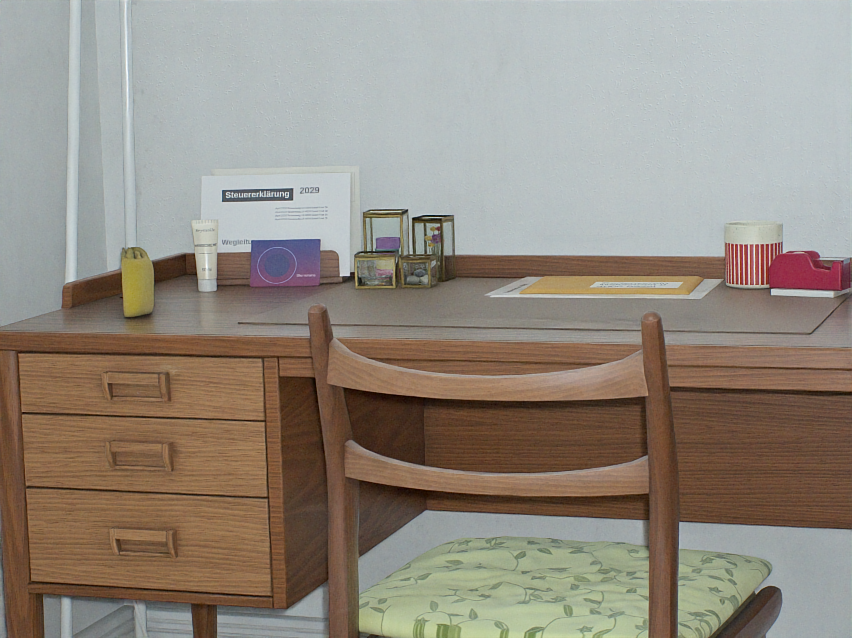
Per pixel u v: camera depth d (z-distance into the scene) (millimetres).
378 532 3097
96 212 3525
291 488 2776
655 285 3031
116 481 2823
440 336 2678
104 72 3518
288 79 3420
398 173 3384
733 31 3189
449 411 3274
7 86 3241
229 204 3292
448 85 3338
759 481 3138
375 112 3382
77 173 3353
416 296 3052
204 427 2771
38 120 3334
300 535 2808
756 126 3198
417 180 3376
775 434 3121
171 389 2779
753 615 2560
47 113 3361
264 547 2769
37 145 3333
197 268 3195
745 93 3196
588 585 2476
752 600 2607
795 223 3200
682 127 3233
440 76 3340
